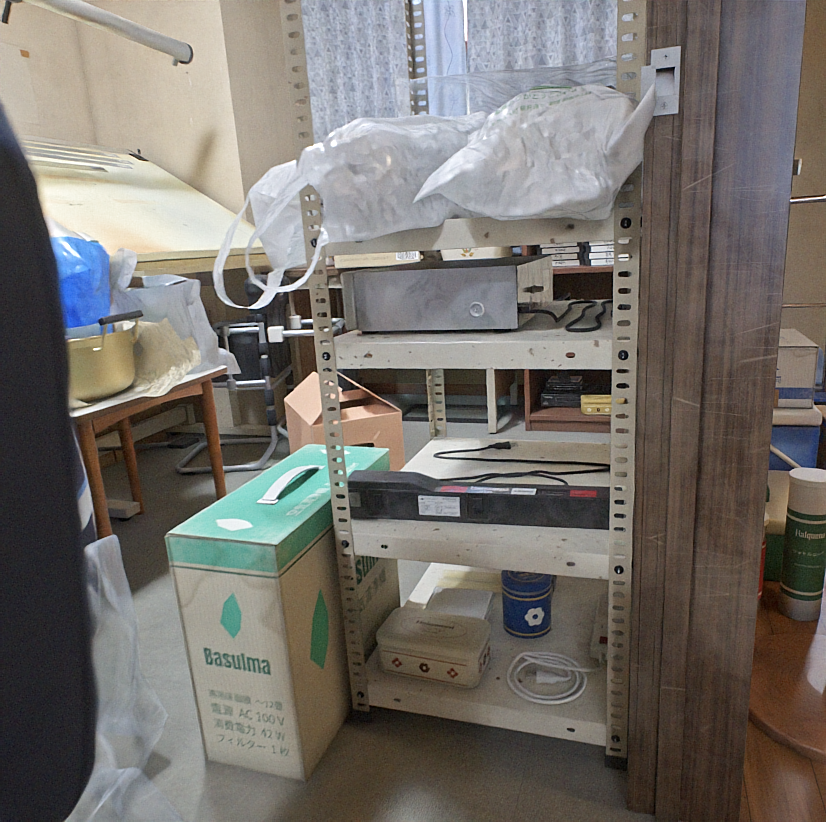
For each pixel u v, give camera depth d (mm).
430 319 1006
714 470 792
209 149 2809
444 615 1211
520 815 963
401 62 3046
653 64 697
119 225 2100
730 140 695
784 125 677
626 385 1399
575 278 3040
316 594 1059
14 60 2577
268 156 2989
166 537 995
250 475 2490
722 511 802
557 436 2734
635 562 854
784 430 1834
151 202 2432
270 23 2973
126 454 2113
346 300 1040
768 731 1081
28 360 274
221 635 1016
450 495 1074
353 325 1047
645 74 702
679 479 796
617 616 965
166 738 1160
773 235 706
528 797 992
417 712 1131
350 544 1077
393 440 2092
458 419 3021
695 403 767
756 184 699
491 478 1272
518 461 1354
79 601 305
